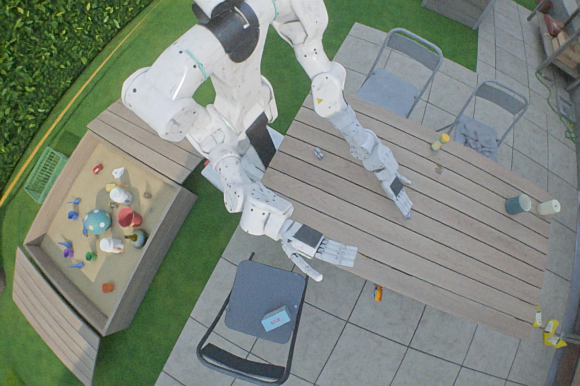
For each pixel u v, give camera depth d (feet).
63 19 5.800
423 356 4.422
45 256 4.835
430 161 3.341
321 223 3.114
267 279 3.772
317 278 1.354
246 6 1.423
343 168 3.345
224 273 5.213
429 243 2.966
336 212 3.153
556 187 5.513
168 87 1.357
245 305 3.643
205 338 2.851
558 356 3.944
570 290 4.492
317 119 3.610
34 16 4.873
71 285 4.618
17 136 6.002
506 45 7.485
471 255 2.875
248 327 3.527
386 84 4.938
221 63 1.522
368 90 4.889
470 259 2.858
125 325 4.614
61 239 5.101
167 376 4.424
